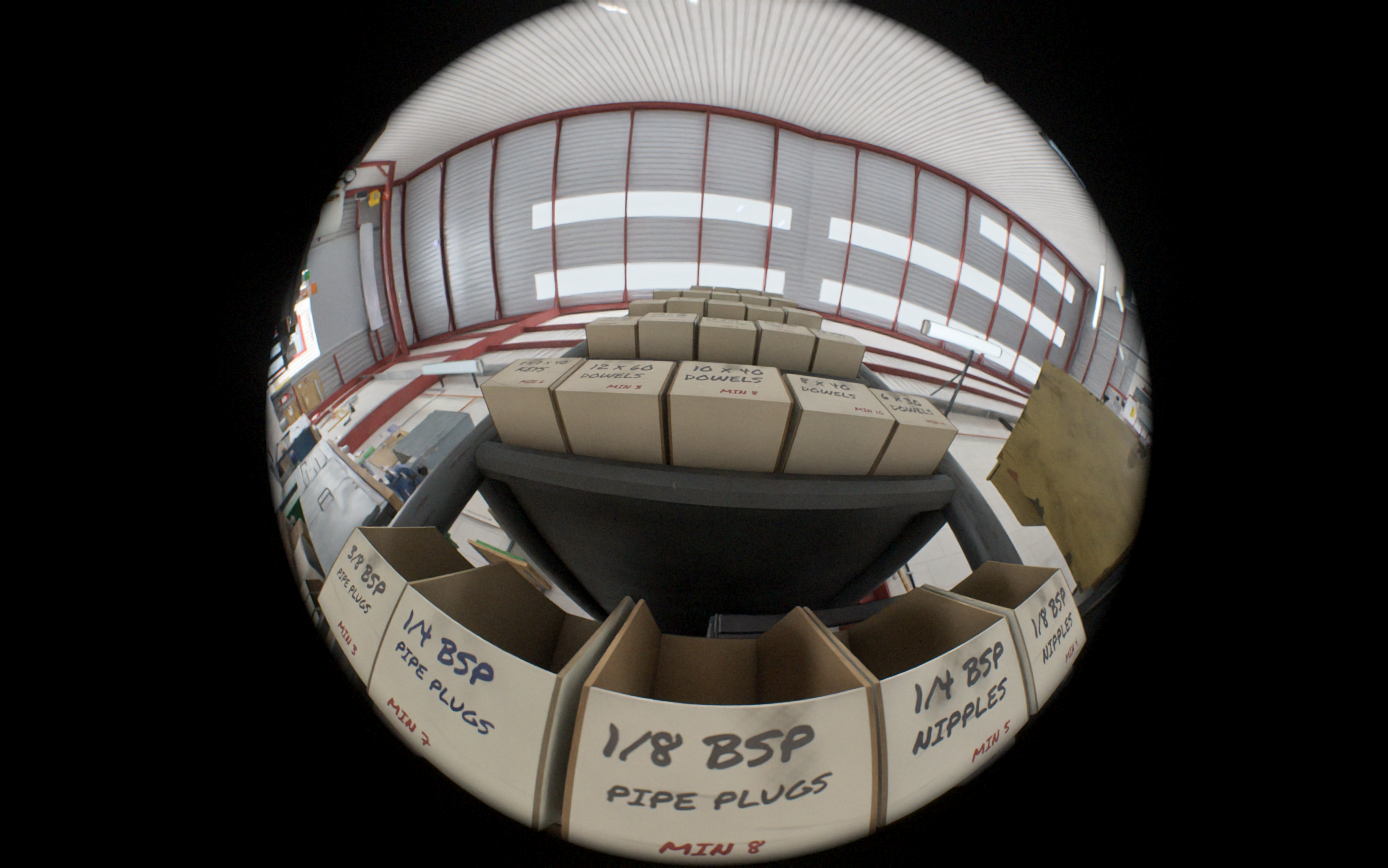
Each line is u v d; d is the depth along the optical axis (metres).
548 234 4.922
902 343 6.342
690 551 0.369
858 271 6.341
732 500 0.244
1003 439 2.162
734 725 0.052
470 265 4.573
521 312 5.895
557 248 5.246
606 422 0.255
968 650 0.055
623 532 0.351
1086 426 0.225
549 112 2.541
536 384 0.240
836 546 0.354
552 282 5.712
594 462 0.257
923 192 4.049
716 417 0.245
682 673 0.197
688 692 0.178
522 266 5.211
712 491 0.244
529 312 5.999
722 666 0.206
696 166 4.695
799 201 5.587
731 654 0.219
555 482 0.245
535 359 0.300
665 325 0.488
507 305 5.671
